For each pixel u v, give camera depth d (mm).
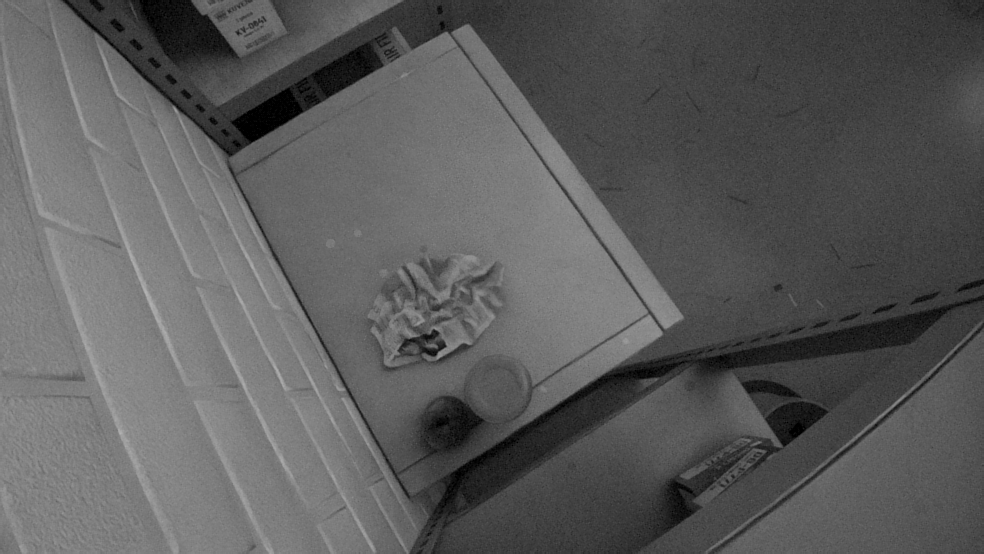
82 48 461
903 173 1683
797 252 1641
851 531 186
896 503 187
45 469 191
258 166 777
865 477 190
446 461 675
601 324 703
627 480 605
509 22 1870
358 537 457
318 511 422
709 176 1709
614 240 732
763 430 609
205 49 762
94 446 227
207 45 763
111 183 389
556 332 704
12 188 261
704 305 1619
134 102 533
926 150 1698
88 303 282
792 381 1556
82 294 280
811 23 1825
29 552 161
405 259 735
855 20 1824
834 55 1792
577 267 722
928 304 264
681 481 575
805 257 1636
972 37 1800
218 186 680
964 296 235
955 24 1815
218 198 655
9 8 343
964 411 192
